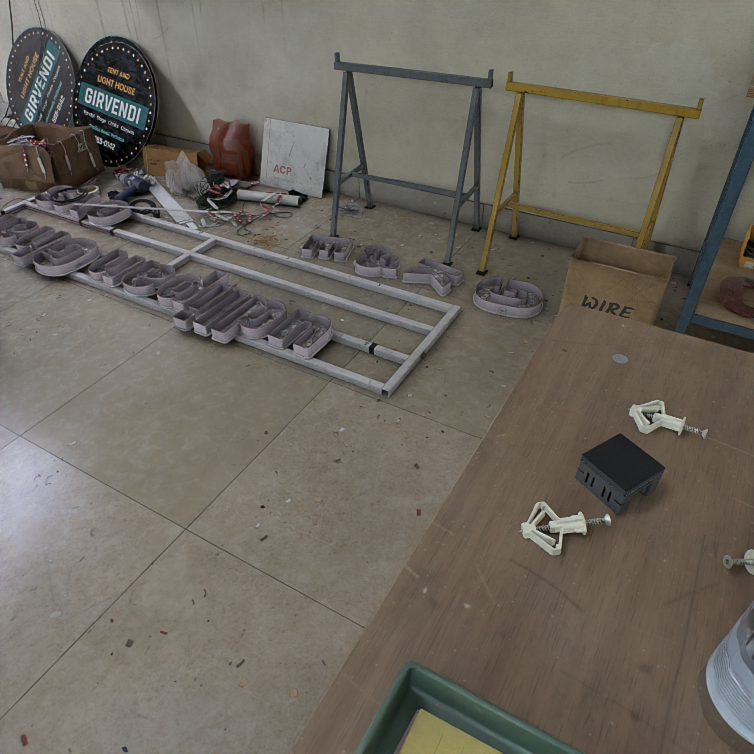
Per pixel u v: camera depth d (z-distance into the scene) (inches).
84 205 99.20
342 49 94.20
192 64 110.46
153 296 83.51
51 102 127.91
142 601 48.27
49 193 107.15
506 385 68.50
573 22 76.36
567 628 13.58
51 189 107.39
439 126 93.48
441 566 14.84
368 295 83.31
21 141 109.82
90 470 59.02
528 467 17.31
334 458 60.10
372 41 91.05
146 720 41.34
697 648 13.19
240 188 109.21
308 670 44.00
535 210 84.74
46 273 86.17
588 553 15.09
